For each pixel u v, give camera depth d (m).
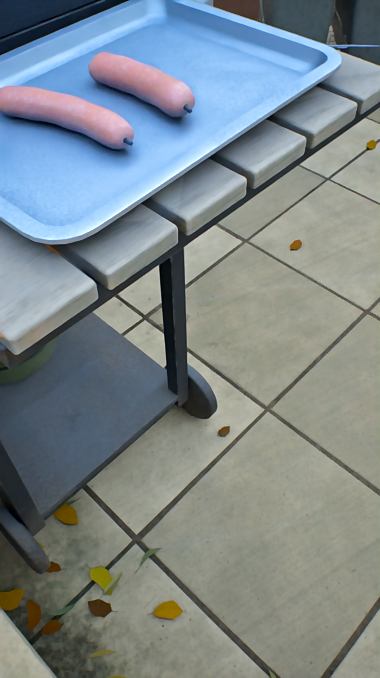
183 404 1.275
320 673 0.958
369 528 1.119
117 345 1.272
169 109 0.428
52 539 1.117
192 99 0.428
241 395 1.323
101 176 0.397
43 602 1.041
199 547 1.102
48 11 0.514
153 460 1.222
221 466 1.209
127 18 0.546
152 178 0.364
